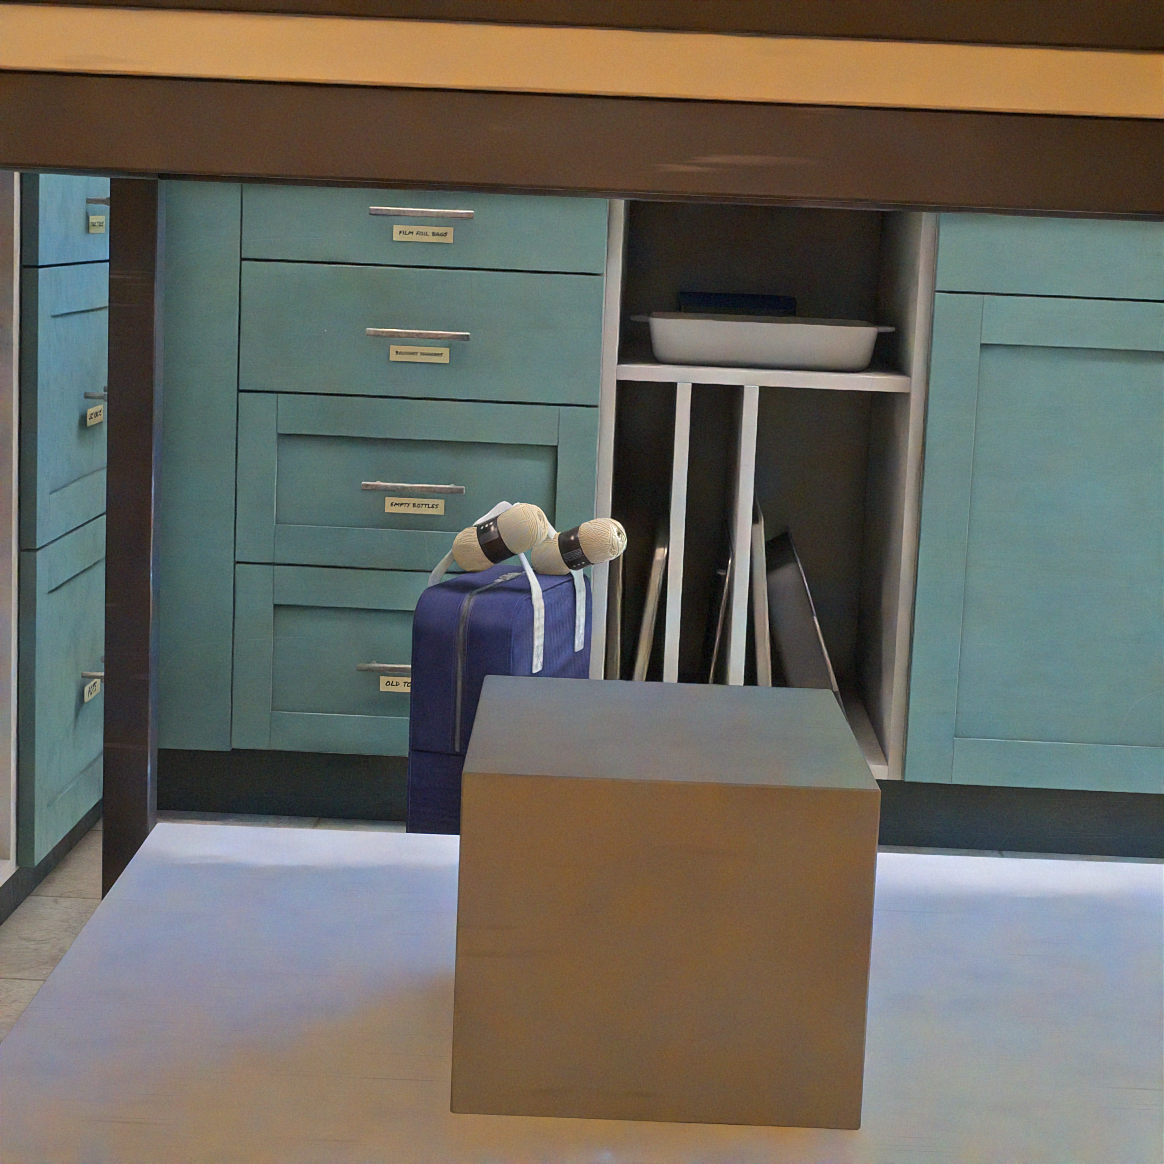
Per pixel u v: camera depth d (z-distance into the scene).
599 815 1.542
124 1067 1.631
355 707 3.140
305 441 3.090
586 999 1.561
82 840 3.067
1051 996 1.865
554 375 3.061
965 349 3.040
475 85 1.083
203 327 3.066
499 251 3.040
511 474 3.088
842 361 3.138
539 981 1.559
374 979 1.837
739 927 1.553
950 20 1.072
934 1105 1.624
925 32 1.073
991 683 3.109
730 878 1.548
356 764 3.217
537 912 1.552
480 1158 1.502
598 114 1.095
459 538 2.751
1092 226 3.012
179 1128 1.529
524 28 1.079
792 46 1.080
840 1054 1.566
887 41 1.080
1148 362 3.041
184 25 1.079
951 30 1.073
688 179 1.099
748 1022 1.563
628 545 3.695
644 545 3.695
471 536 2.740
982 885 2.169
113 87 1.093
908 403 3.102
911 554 3.101
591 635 2.967
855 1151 1.539
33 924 2.711
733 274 3.629
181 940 1.912
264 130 1.096
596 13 1.072
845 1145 1.548
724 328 3.131
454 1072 1.568
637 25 1.074
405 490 3.055
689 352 3.142
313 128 1.096
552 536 2.886
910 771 3.124
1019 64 1.081
